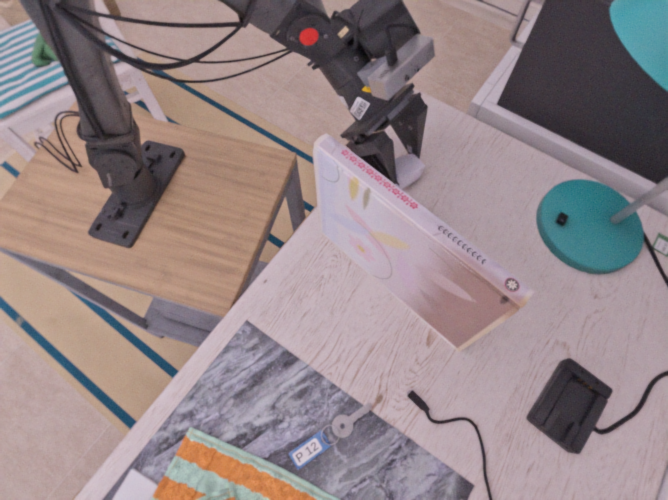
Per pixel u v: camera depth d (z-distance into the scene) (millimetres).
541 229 581
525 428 477
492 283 347
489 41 1858
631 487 450
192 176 662
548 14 532
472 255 356
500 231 589
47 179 658
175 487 439
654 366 508
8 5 1517
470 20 1921
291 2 407
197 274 589
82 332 1262
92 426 1151
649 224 597
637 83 531
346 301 542
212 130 1611
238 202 642
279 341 519
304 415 480
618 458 463
